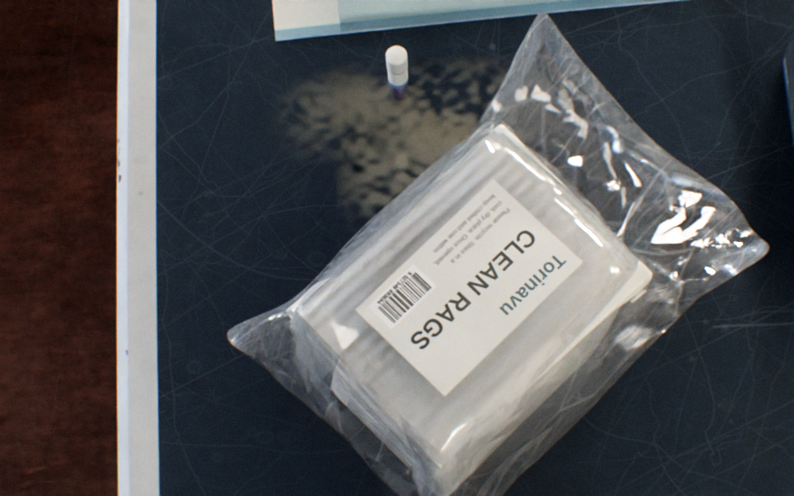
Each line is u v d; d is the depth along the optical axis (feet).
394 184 2.660
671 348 2.574
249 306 2.609
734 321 2.584
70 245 5.634
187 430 2.553
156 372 2.581
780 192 2.644
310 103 2.707
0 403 5.478
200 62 2.733
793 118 2.652
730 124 2.680
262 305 2.609
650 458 2.524
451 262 2.378
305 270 2.624
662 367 2.565
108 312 5.562
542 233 2.387
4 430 5.451
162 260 2.634
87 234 5.644
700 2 2.744
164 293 2.618
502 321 2.351
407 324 2.353
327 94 2.710
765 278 2.603
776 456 2.520
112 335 5.538
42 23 5.881
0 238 5.647
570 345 2.369
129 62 2.736
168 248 2.640
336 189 2.662
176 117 2.705
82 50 5.846
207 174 2.675
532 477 2.520
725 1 2.744
